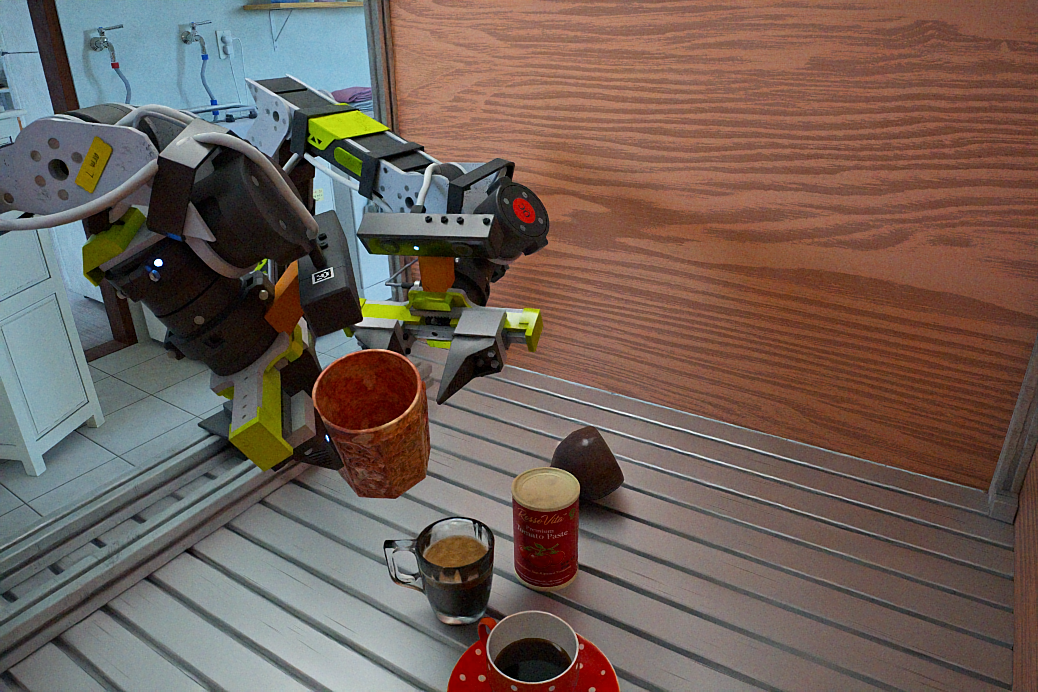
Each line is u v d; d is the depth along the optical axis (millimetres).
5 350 2042
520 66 1034
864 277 883
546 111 1038
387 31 1126
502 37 1032
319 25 3521
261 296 447
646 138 971
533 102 1044
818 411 981
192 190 395
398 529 876
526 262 1158
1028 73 715
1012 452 833
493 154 1116
